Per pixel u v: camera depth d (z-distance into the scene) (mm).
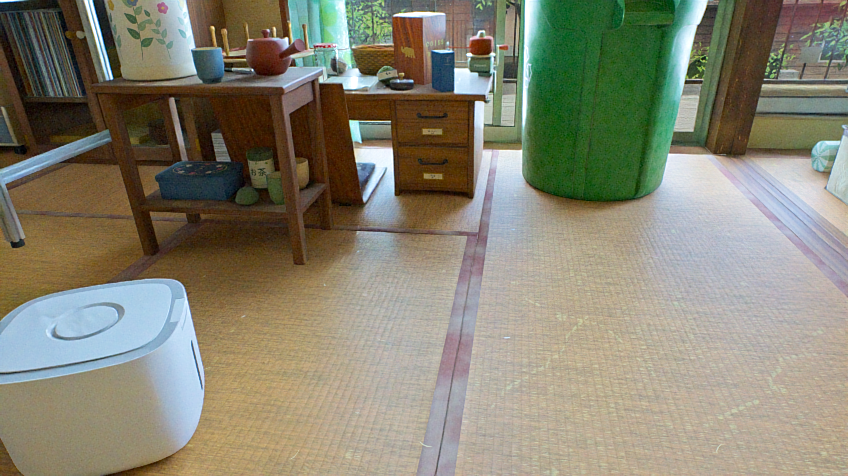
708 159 2121
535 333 1120
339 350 1085
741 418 894
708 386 964
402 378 1004
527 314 1184
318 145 1488
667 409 916
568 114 1657
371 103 1721
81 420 750
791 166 2021
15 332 799
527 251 1454
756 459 818
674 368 1010
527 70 1763
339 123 1540
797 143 2203
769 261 1371
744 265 1356
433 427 891
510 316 1179
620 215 1655
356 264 1411
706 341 1082
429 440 866
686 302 1211
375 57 1940
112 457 791
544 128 1739
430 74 1798
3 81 2284
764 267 1344
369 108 1729
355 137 2417
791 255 1397
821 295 1223
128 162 1364
